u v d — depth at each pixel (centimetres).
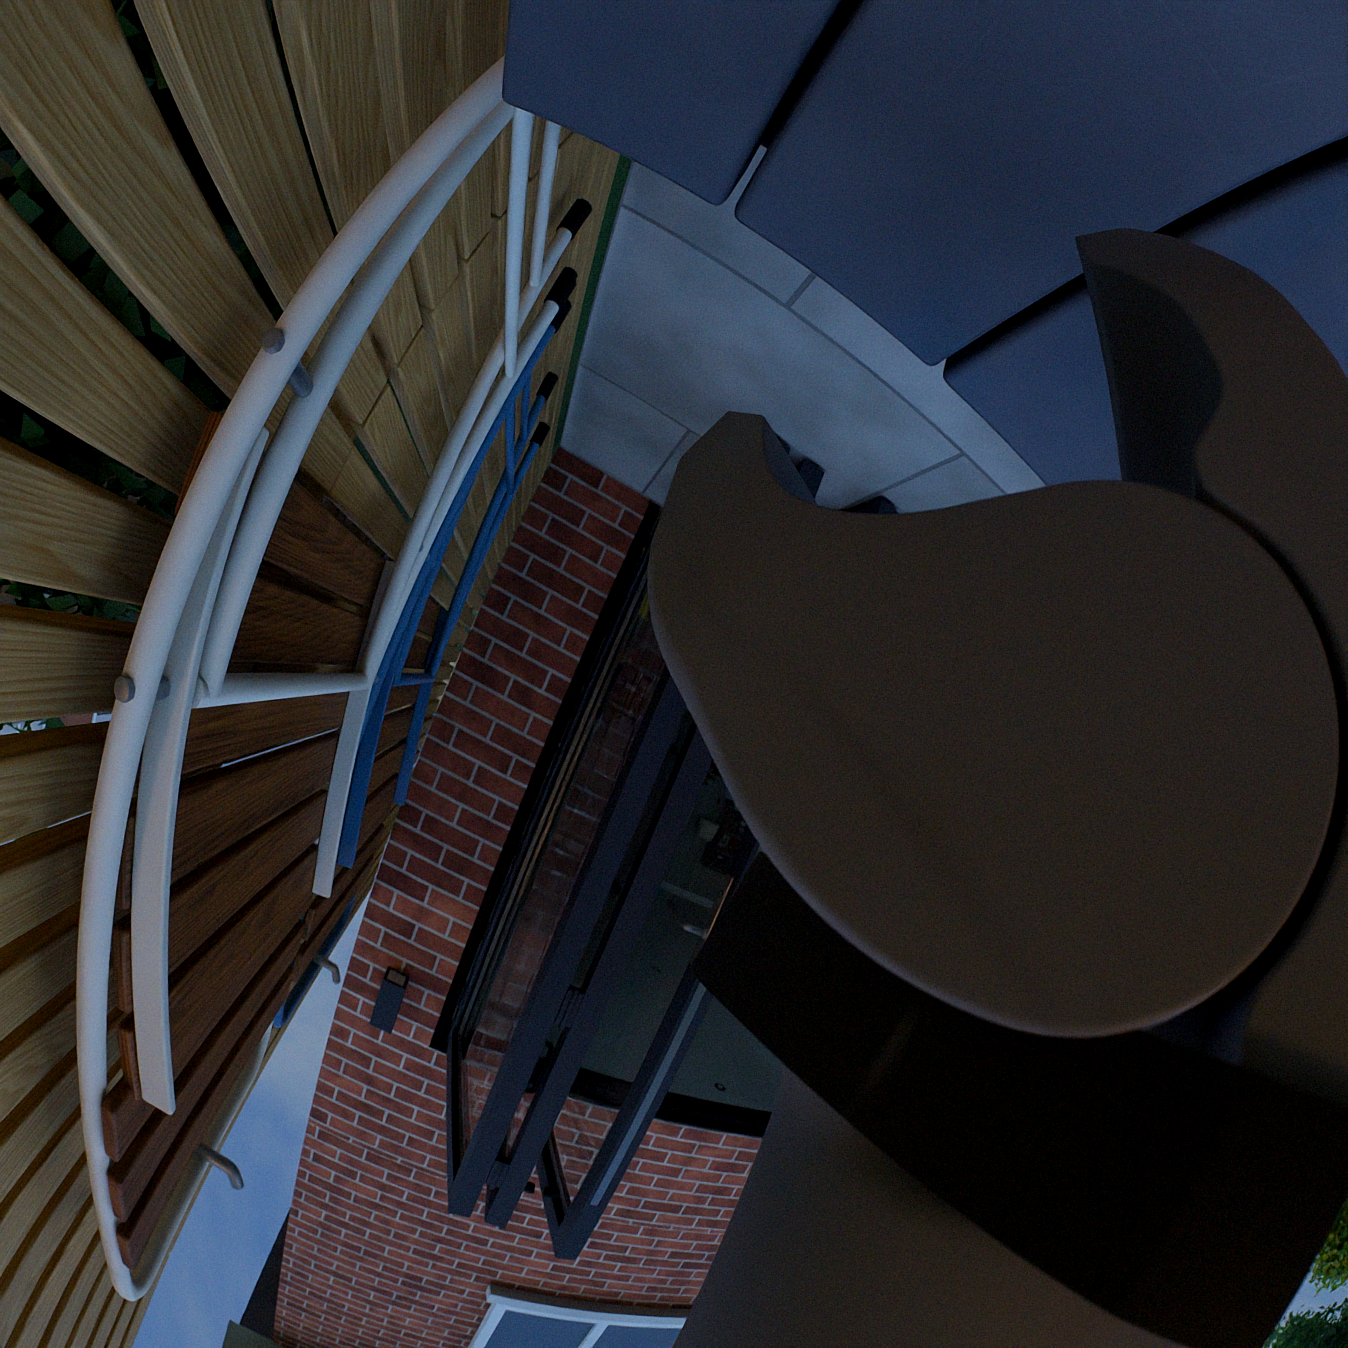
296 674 33.2
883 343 88.1
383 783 86.7
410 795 184.0
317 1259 159.9
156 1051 17.4
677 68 13.1
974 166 12.1
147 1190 17.1
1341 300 6.1
